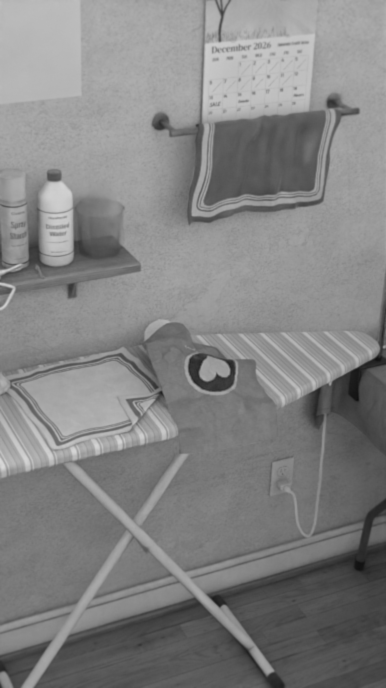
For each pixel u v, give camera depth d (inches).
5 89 92.02
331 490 129.86
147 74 96.80
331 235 113.19
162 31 95.62
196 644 121.79
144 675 117.63
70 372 101.96
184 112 99.95
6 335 102.38
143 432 93.84
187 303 109.38
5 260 95.36
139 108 97.91
